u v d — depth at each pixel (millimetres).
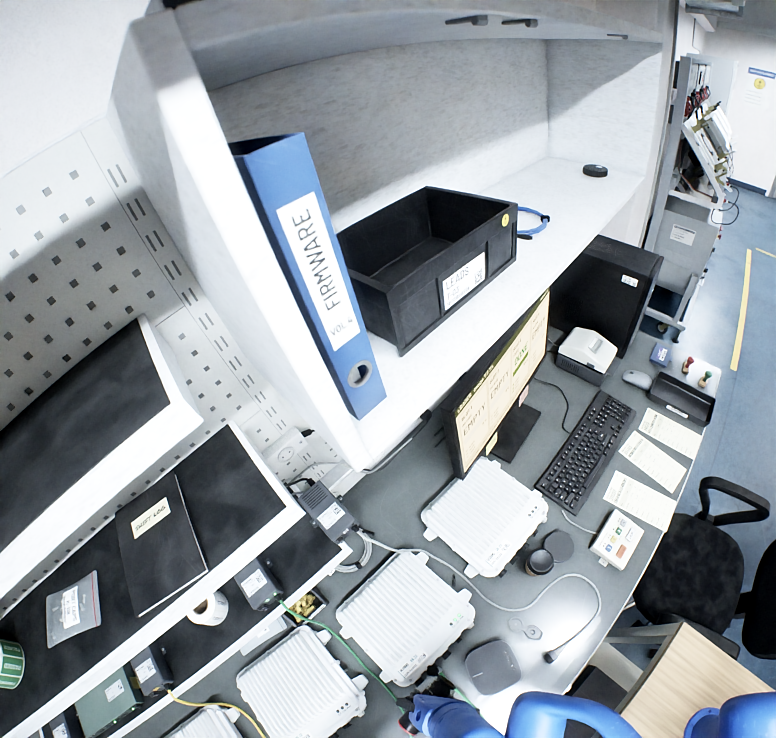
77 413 303
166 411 278
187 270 446
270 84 403
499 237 516
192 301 472
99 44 254
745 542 1175
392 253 639
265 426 689
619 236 1498
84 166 289
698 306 2309
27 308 306
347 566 864
